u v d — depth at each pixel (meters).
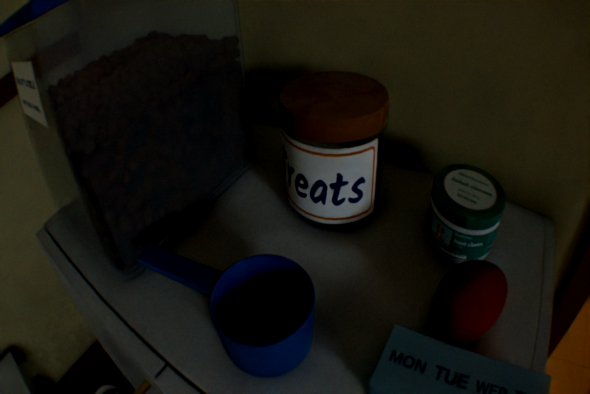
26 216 0.767
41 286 0.842
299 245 0.366
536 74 0.290
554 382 0.813
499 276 0.240
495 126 0.352
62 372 0.938
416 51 0.370
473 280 0.235
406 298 0.303
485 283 0.232
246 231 0.387
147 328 0.300
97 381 1.025
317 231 0.378
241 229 0.390
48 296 0.870
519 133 0.335
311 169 0.339
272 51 0.488
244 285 0.302
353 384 0.250
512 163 0.358
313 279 0.332
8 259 0.725
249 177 0.459
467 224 0.293
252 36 0.494
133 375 0.419
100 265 0.362
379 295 0.310
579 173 0.297
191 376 0.264
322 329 0.291
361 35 0.401
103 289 0.336
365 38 0.400
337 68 0.444
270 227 0.389
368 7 0.376
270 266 0.297
